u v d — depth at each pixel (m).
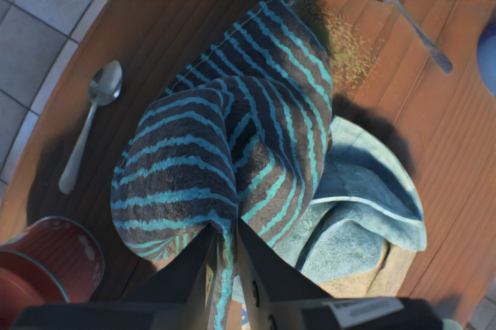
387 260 0.265
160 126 0.160
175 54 0.258
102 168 0.259
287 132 0.215
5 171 1.054
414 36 0.293
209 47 0.253
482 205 0.338
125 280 0.275
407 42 0.293
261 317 0.079
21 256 0.170
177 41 0.257
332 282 0.255
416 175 0.313
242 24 0.240
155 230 0.141
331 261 0.220
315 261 0.218
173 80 0.256
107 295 0.273
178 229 0.124
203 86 0.212
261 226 0.206
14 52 1.004
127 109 0.257
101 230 0.265
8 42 0.993
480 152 0.327
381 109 0.296
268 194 0.193
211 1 0.257
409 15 0.281
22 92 1.031
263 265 0.085
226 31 0.245
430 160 0.314
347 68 0.284
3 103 1.021
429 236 0.327
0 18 0.971
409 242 0.251
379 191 0.250
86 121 0.244
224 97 0.170
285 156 0.211
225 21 0.261
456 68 0.307
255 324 0.088
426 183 0.317
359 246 0.227
